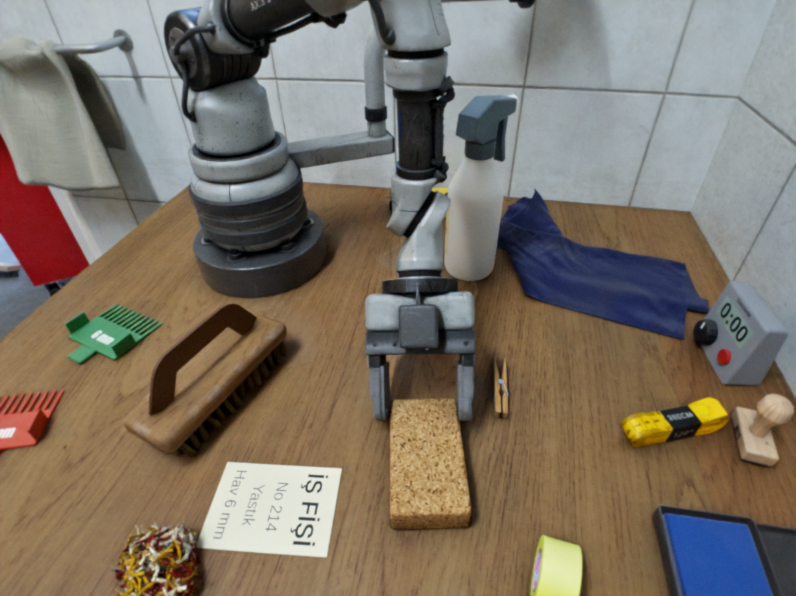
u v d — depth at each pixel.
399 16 0.306
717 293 0.578
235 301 0.589
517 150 0.742
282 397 0.467
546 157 0.739
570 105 0.682
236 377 0.437
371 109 0.601
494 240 0.578
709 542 0.333
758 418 0.389
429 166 0.381
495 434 0.427
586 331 0.531
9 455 0.419
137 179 0.938
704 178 0.706
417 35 0.310
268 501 0.381
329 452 0.417
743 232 0.581
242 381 0.448
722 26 0.581
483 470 0.399
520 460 0.406
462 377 0.397
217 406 0.423
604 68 0.642
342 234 0.709
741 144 0.607
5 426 0.440
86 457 0.417
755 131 0.575
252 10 0.392
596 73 0.648
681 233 0.691
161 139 0.866
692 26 0.588
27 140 0.806
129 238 0.717
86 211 1.025
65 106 0.788
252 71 0.501
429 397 0.463
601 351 0.506
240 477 0.398
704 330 0.485
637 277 0.602
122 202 0.986
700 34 0.592
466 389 0.395
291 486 0.391
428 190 0.385
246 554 0.349
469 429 0.432
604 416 0.439
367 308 0.401
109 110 0.836
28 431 0.418
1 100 0.767
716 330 0.480
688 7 0.576
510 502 0.376
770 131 0.543
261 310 0.574
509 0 0.557
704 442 0.414
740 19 0.572
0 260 2.178
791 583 0.319
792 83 0.507
